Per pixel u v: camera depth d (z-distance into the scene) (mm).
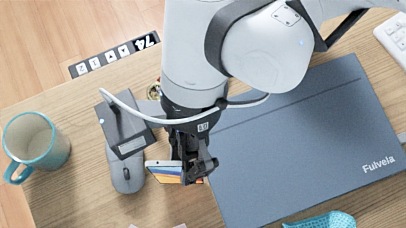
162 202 806
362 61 873
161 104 557
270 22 426
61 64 1679
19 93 1650
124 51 911
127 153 538
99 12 1735
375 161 798
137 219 798
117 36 1706
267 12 437
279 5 444
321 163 799
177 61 487
